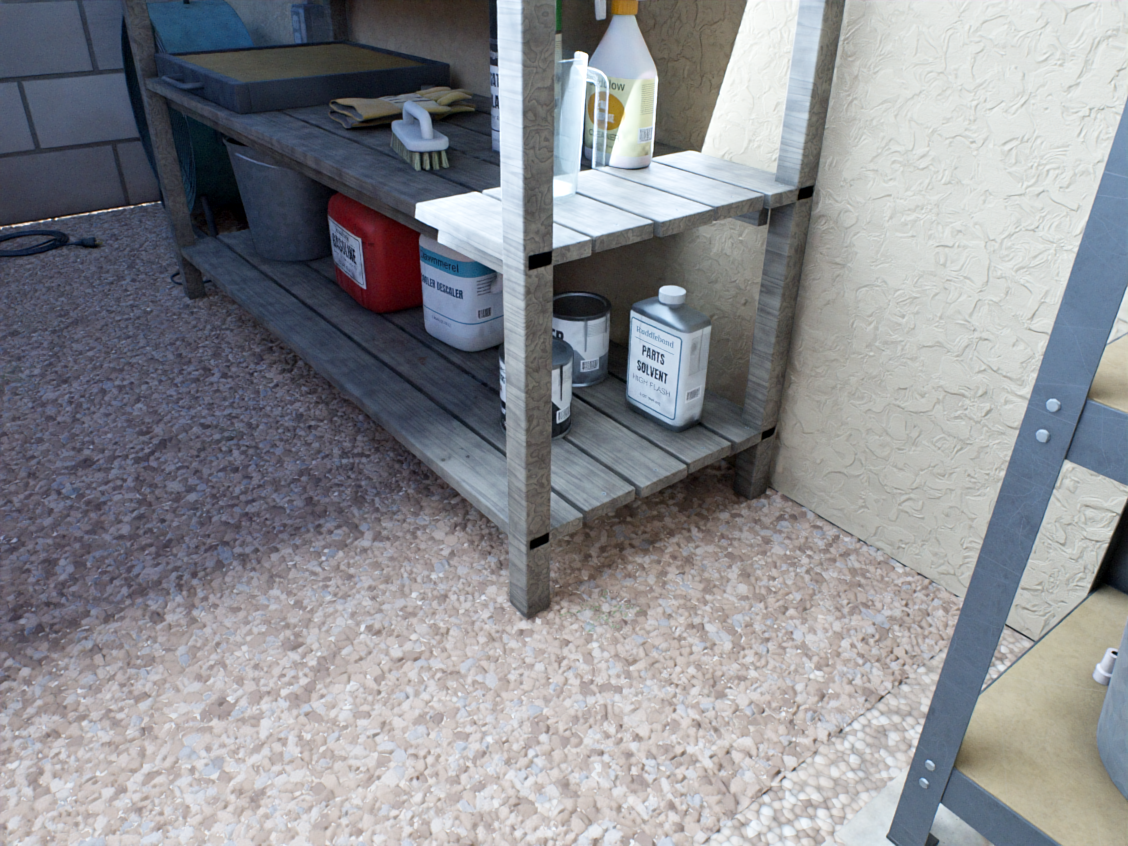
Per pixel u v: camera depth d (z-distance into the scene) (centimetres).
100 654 107.3
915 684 105.0
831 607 116.4
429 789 91.6
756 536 129.9
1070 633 92.6
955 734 76.1
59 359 179.1
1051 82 90.2
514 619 113.8
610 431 130.1
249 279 182.9
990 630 70.1
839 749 96.7
